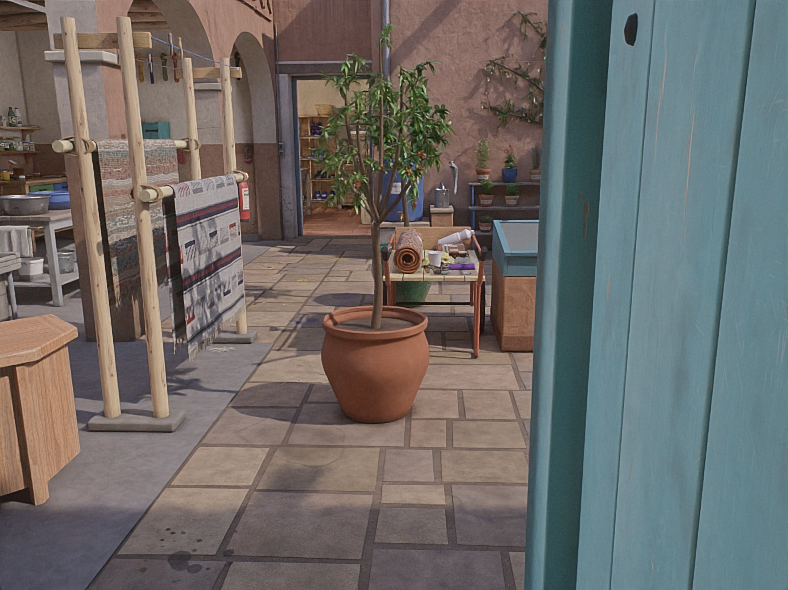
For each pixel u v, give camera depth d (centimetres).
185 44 602.1
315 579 202.1
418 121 278.6
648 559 31.8
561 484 59.8
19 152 835.5
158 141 371.1
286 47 848.4
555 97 56.9
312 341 441.0
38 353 236.1
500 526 228.8
